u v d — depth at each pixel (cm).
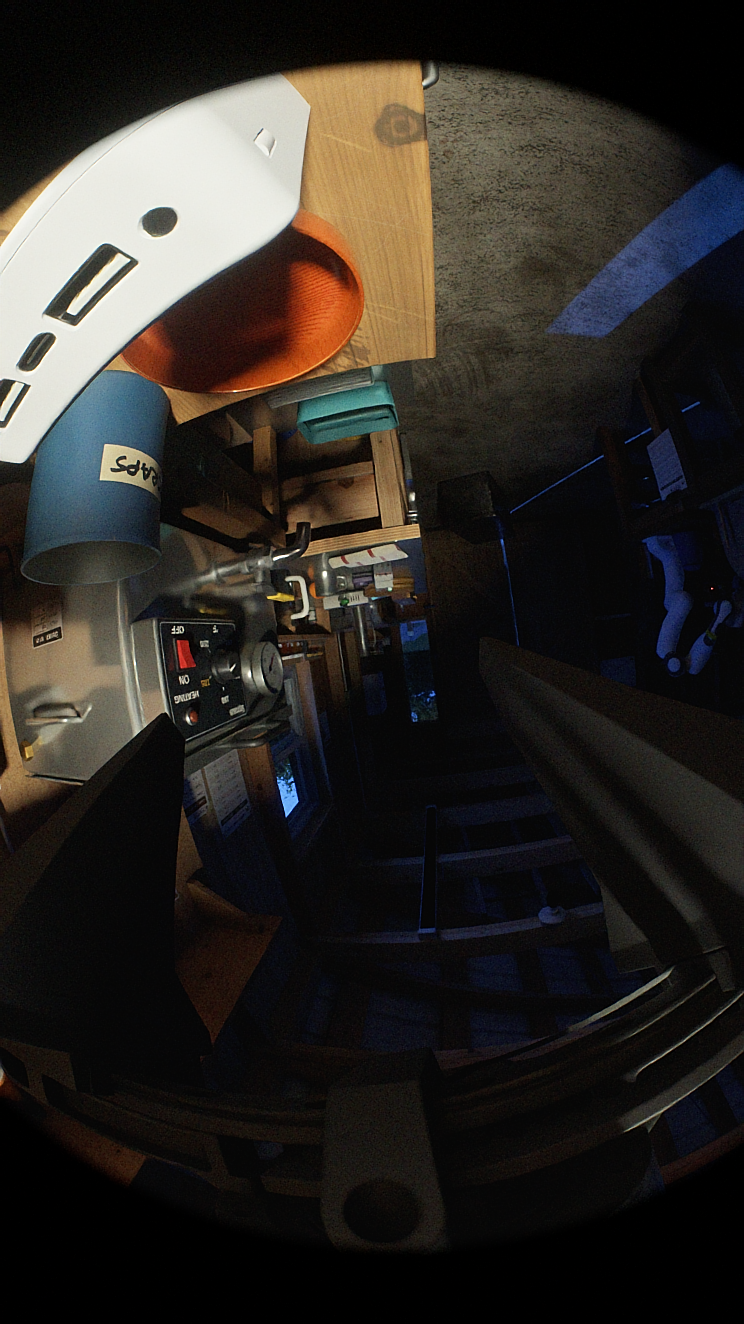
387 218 8.6
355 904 197.5
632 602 317.3
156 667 28.8
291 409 59.3
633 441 188.8
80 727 29.5
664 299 64.9
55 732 30.1
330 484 81.1
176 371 14.4
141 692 29.1
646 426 166.4
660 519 145.1
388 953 126.1
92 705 29.1
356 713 316.0
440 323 97.6
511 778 305.1
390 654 371.4
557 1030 113.6
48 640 29.3
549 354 113.7
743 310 50.7
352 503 81.0
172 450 35.7
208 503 40.6
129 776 5.7
